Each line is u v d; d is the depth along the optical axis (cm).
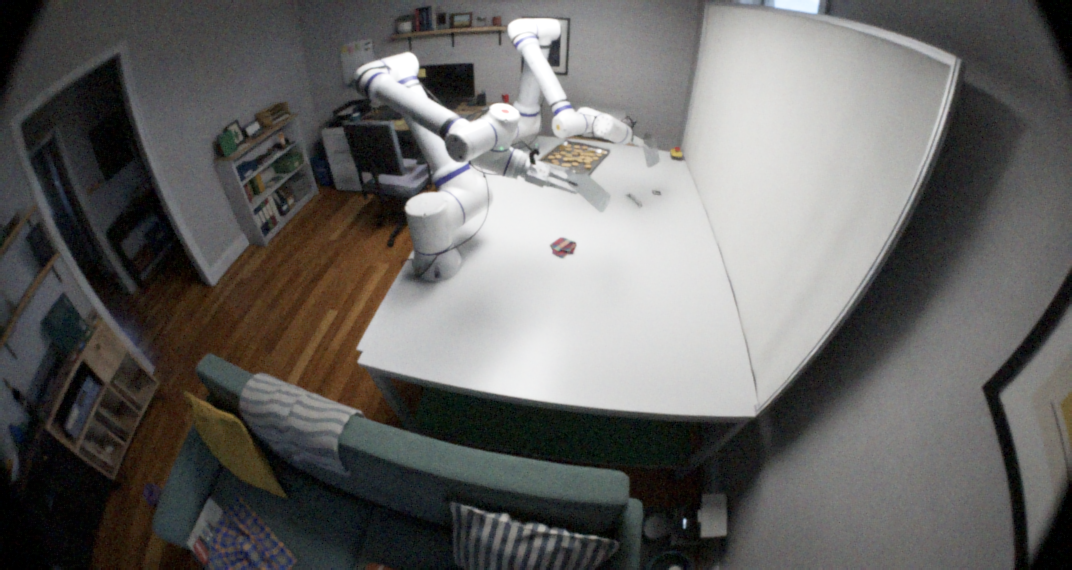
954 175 34.1
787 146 93.3
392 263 251.1
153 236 225.2
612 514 74.3
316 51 276.0
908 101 37.6
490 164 113.7
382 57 281.3
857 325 68.1
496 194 181.0
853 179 60.7
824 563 49.4
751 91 117.4
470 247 149.8
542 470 79.4
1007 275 20.9
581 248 150.6
